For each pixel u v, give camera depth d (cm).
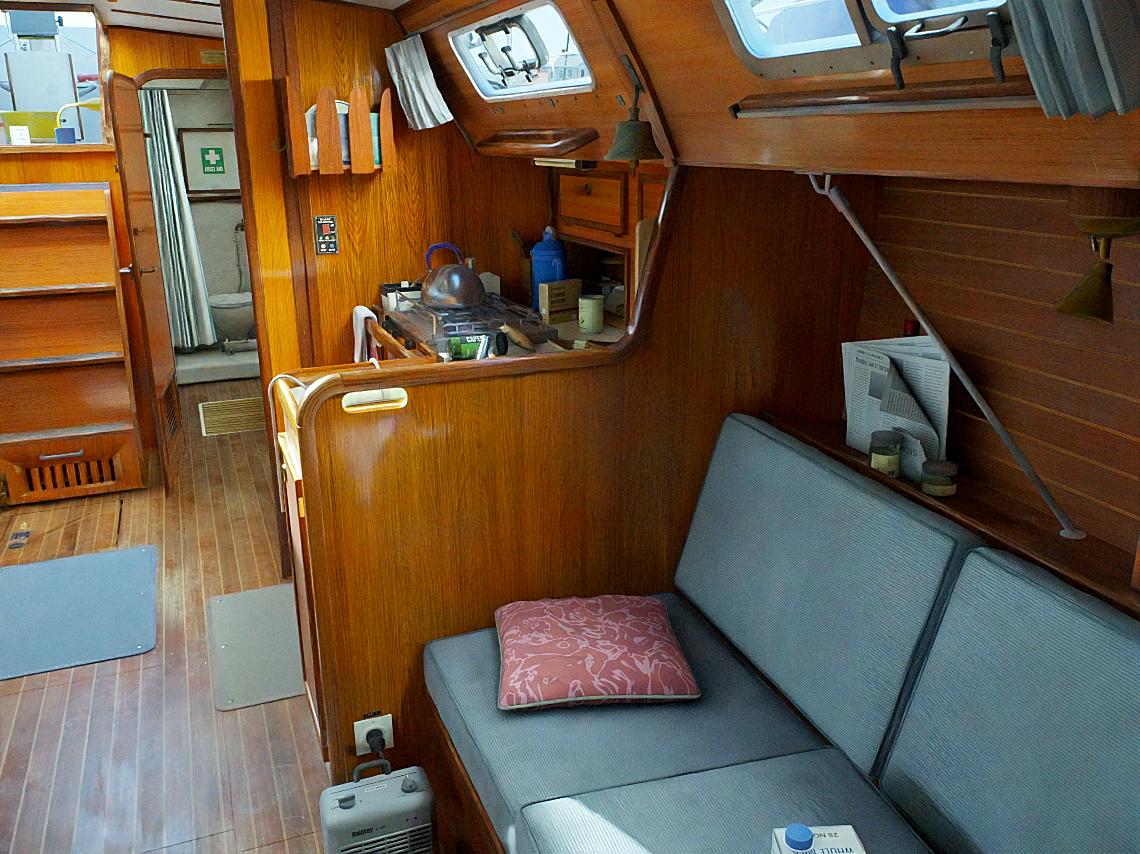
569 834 132.3
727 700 182.9
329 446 190.4
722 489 215.7
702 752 167.9
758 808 136.2
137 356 456.5
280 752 241.2
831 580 175.4
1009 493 185.7
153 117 522.1
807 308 225.2
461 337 257.1
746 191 210.8
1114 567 155.4
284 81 284.1
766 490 199.8
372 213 315.4
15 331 412.0
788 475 193.9
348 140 293.2
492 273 336.4
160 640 295.7
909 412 190.1
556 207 334.7
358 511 196.3
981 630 142.3
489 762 167.9
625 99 200.2
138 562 349.5
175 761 238.2
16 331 412.2
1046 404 177.9
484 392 199.9
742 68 155.7
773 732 173.4
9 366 399.4
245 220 300.4
